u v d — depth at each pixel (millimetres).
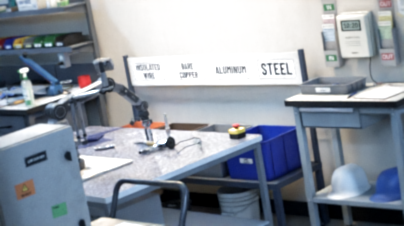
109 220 4574
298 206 6799
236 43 6798
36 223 4030
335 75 6331
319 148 6562
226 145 5871
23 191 3983
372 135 6262
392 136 6165
